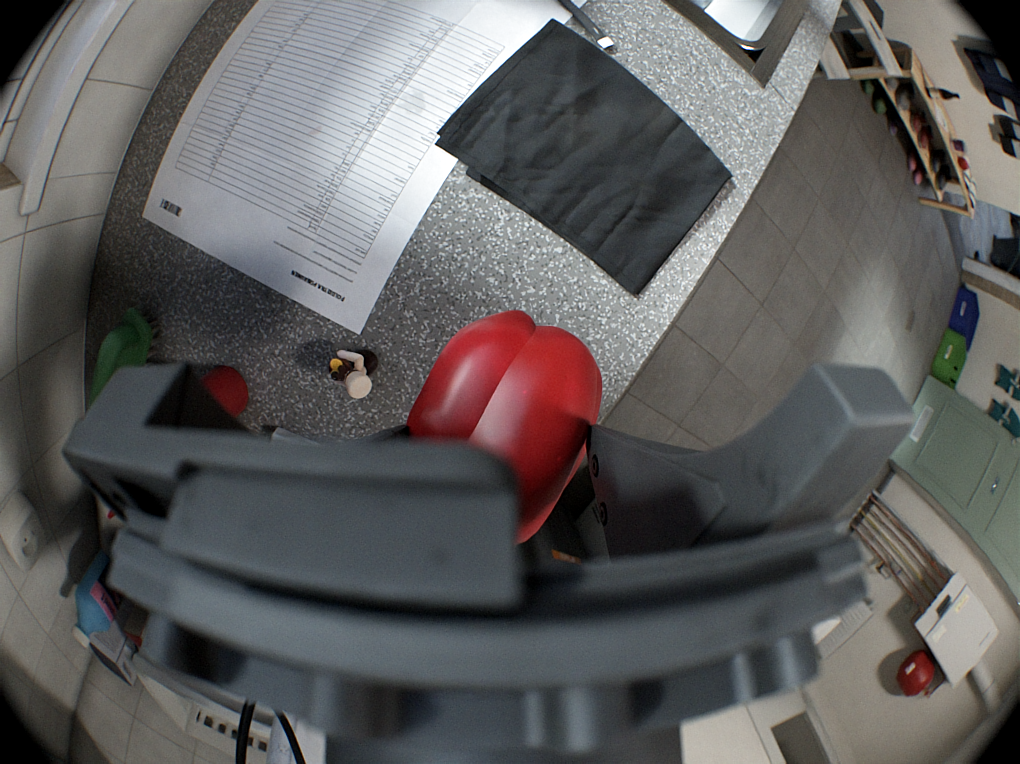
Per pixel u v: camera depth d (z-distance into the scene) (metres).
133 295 0.272
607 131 0.275
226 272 0.287
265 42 0.196
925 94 0.479
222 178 0.250
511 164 0.282
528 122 0.268
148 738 0.235
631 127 0.275
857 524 2.096
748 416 1.546
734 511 0.057
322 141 0.256
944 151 0.731
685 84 0.260
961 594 0.795
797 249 1.250
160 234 0.255
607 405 0.385
